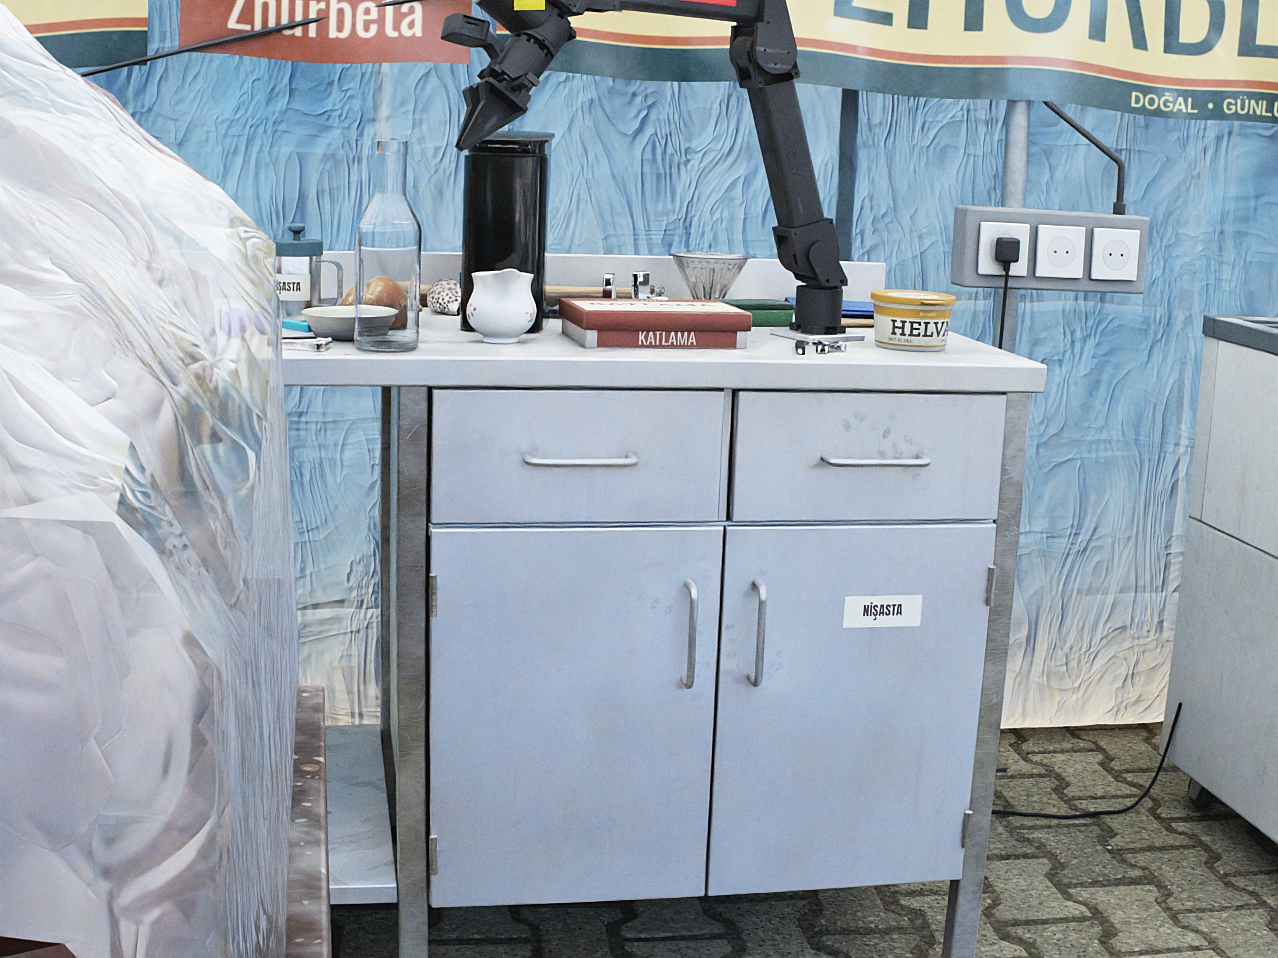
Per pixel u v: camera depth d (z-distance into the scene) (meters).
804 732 2.052
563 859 2.028
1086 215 2.642
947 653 2.066
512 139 2.027
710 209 2.804
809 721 2.050
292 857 0.463
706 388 1.926
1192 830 2.715
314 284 2.143
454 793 1.983
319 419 2.744
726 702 2.023
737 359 1.924
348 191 2.678
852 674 2.047
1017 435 2.037
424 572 1.934
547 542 1.938
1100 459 3.037
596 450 1.926
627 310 1.977
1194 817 2.777
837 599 2.022
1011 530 2.063
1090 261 2.659
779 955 2.265
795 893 2.464
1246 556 2.553
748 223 2.835
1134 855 2.615
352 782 2.343
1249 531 2.544
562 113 2.727
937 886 2.496
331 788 2.317
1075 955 2.273
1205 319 2.669
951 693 2.079
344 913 2.331
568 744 1.997
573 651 1.973
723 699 2.022
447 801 1.984
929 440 2.000
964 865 2.155
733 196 2.816
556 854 2.025
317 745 0.550
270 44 2.521
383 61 2.544
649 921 2.355
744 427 1.953
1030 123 2.879
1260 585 2.510
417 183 2.715
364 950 2.225
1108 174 2.924
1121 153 2.916
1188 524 2.739
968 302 2.939
